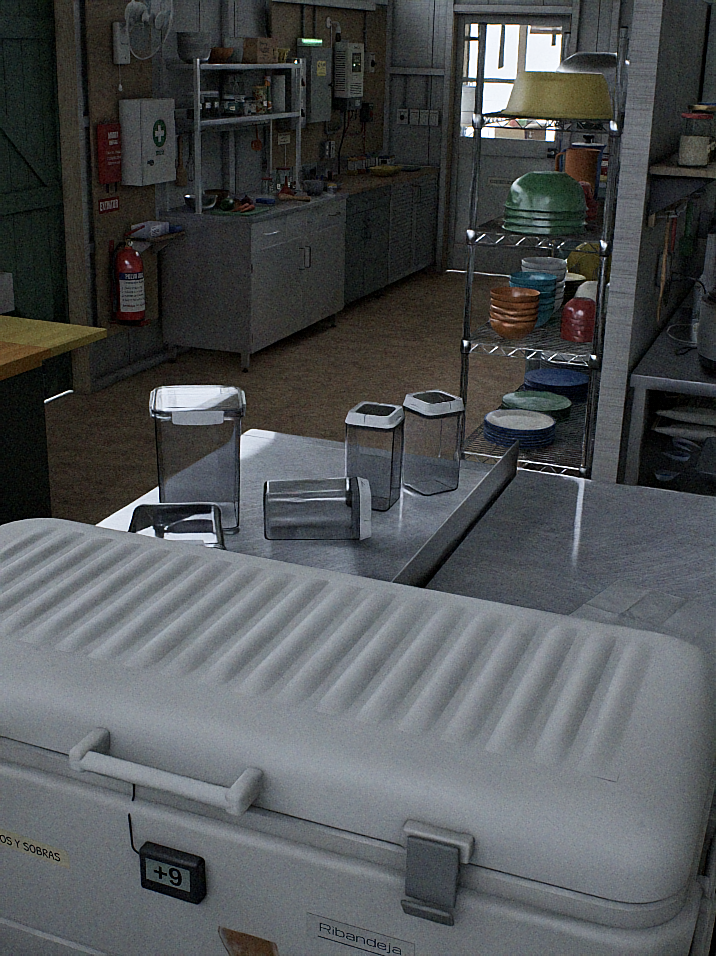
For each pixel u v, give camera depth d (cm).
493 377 695.1
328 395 651.2
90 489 507.1
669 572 221.6
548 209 364.4
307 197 729.5
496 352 752.5
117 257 631.3
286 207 703.7
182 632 130.3
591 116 355.0
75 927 129.0
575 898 103.9
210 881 118.3
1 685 123.2
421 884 106.8
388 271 903.0
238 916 118.6
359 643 129.7
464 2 942.1
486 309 875.9
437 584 214.5
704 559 227.7
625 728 114.5
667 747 111.9
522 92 360.8
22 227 586.5
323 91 836.9
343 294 802.3
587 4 908.2
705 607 207.7
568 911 104.6
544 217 365.3
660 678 123.9
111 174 620.0
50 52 585.4
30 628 130.9
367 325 816.1
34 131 583.5
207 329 690.1
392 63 978.9
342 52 865.5
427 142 988.7
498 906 106.1
